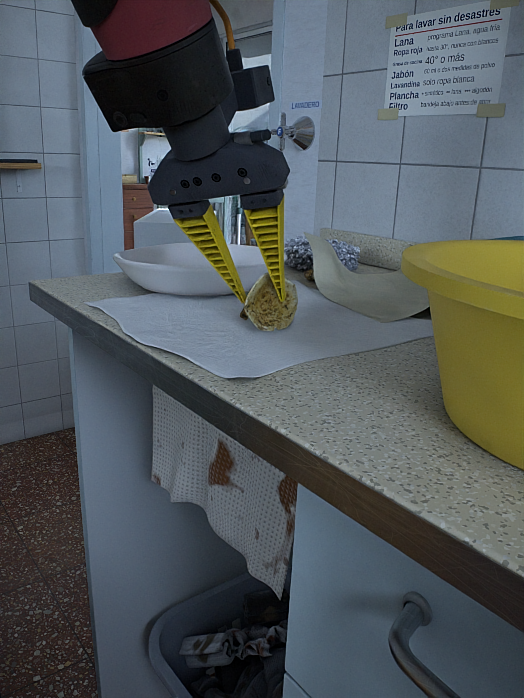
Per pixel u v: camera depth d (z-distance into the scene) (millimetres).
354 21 960
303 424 375
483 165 820
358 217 1029
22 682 1160
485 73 792
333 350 524
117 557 967
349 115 1005
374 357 512
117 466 917
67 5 1852
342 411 398
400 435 365
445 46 833
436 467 327
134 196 4932
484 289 281
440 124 865
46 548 1575
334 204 1071
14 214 1936
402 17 882
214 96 410
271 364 481
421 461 334
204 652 990
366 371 477
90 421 866
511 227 802
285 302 582
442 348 367
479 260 467
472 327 319
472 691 312
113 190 2048
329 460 334
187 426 666
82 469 879
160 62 382
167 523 1014
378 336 574
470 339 324
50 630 1297
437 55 846
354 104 992
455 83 831
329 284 758
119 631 1014
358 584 376
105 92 418
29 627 1302
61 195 2016
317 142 1079
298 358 499
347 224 1053
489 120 801
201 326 584
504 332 297
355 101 989
